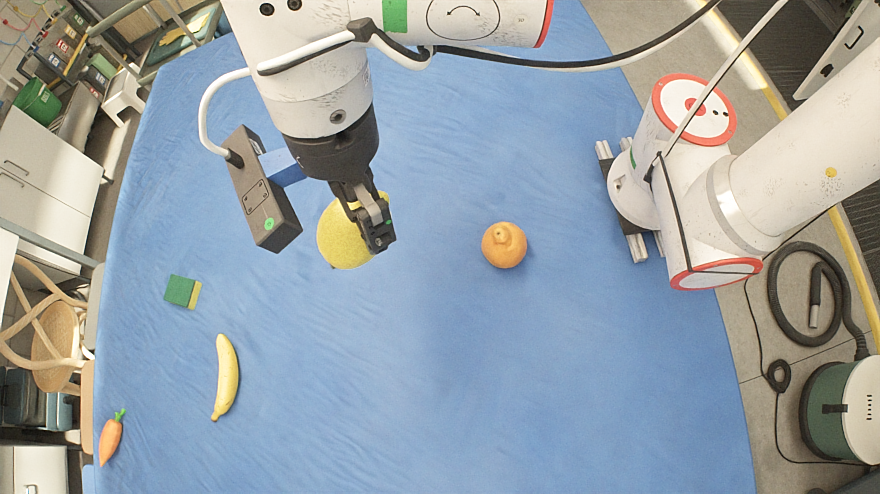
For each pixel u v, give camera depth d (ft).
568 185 2.153
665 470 1.571
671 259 1.340
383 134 2.481
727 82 5.137
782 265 4.090
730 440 1.546
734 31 5.491
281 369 2.064
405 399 1.911
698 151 1.279
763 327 3.906
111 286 2.511
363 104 0.855
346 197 1.112
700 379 1.684
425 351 1.978
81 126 6.213
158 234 2.574
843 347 3.552
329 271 2.215
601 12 6.014
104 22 3.679
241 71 0.738
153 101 3.220
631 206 1.852
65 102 6.425
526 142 2.290
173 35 4.960
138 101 7.144
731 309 4.069
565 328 1.900
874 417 2.283
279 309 2.188
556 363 1.851
